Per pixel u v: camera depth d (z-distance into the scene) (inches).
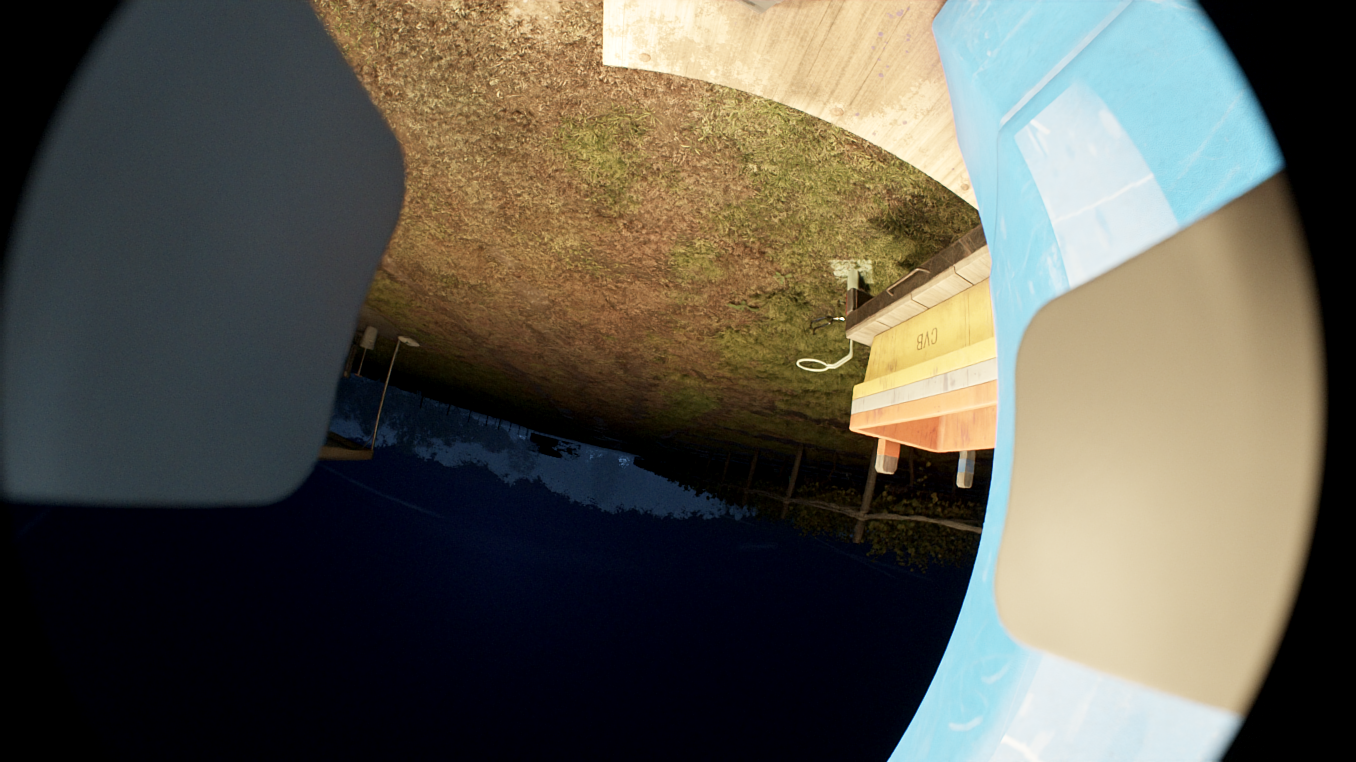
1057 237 3.50
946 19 4.97
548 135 44.27
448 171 52.85
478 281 104.58
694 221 60.38
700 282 82.30
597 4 21.89
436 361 286.80
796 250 61.15
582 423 618.43
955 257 21.63
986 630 4.84
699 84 32.06
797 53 10.73
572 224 68.60
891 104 11.45
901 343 31.38
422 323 168.26
